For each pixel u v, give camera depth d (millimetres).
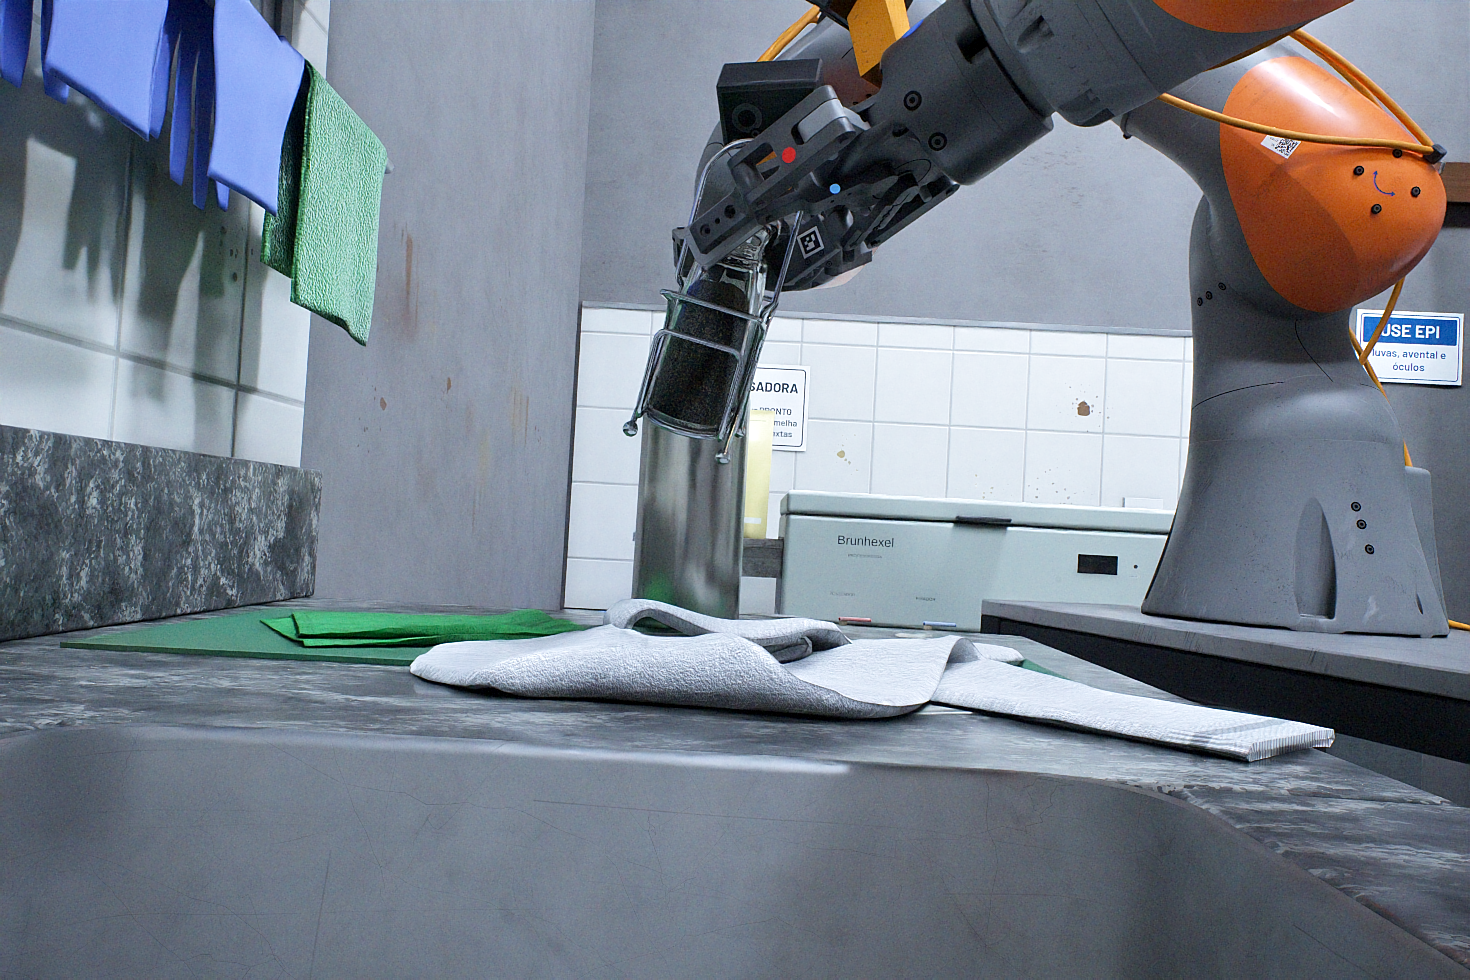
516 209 1708
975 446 2288
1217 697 840
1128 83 485
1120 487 2280
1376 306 2295
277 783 345
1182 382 2287
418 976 339
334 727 371
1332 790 360
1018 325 2294
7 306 563
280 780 345
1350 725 725
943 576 1709
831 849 341
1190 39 467
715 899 340
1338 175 934
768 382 2297
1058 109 502
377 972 339
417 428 1268
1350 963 221
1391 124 946
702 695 442
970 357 2296
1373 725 709
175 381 724
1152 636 912
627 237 2326
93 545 610
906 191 566
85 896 337
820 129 503
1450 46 2315
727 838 341
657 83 2339
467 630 600
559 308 2111
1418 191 930
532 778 344
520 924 340
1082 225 2312
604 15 2347
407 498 1245
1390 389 2288
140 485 652
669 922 339
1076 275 2308
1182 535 1034
